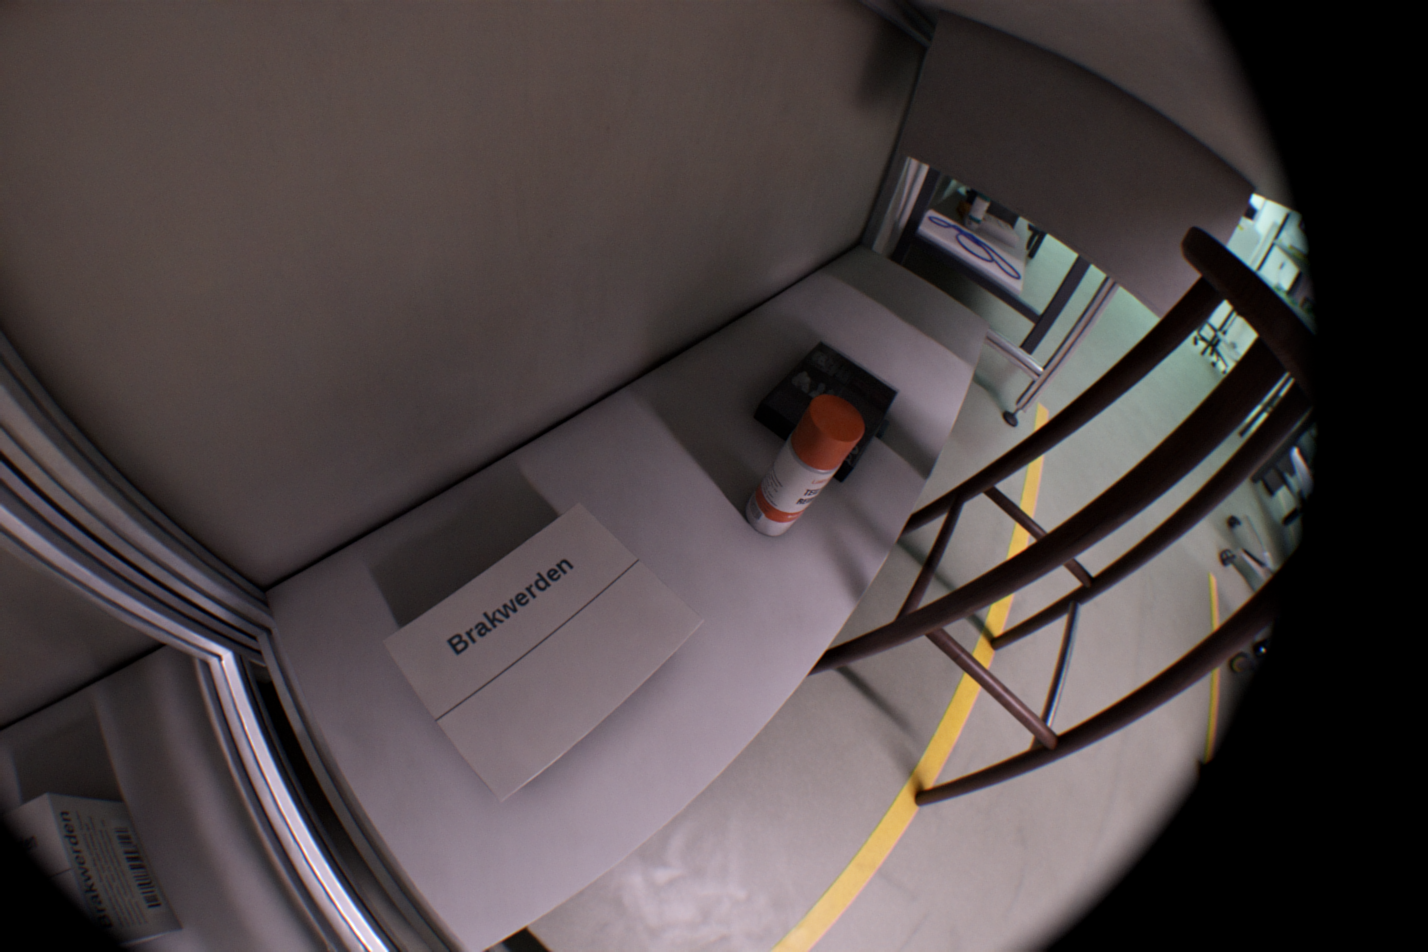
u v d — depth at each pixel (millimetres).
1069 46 268
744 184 606
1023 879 219
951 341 858
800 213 793
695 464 600
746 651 421
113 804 175
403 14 224
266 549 410
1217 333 1437
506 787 240
